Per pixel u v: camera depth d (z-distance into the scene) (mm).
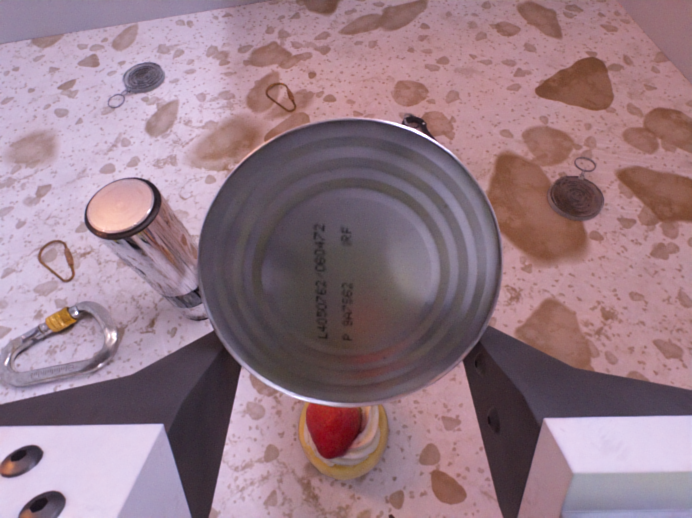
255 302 105
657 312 412
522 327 410
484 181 497
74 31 669
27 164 538
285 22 661
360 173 96
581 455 68
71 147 549
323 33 644
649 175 492
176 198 502
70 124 570
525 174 500
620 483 67
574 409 80
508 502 93
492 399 102
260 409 383
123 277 454
